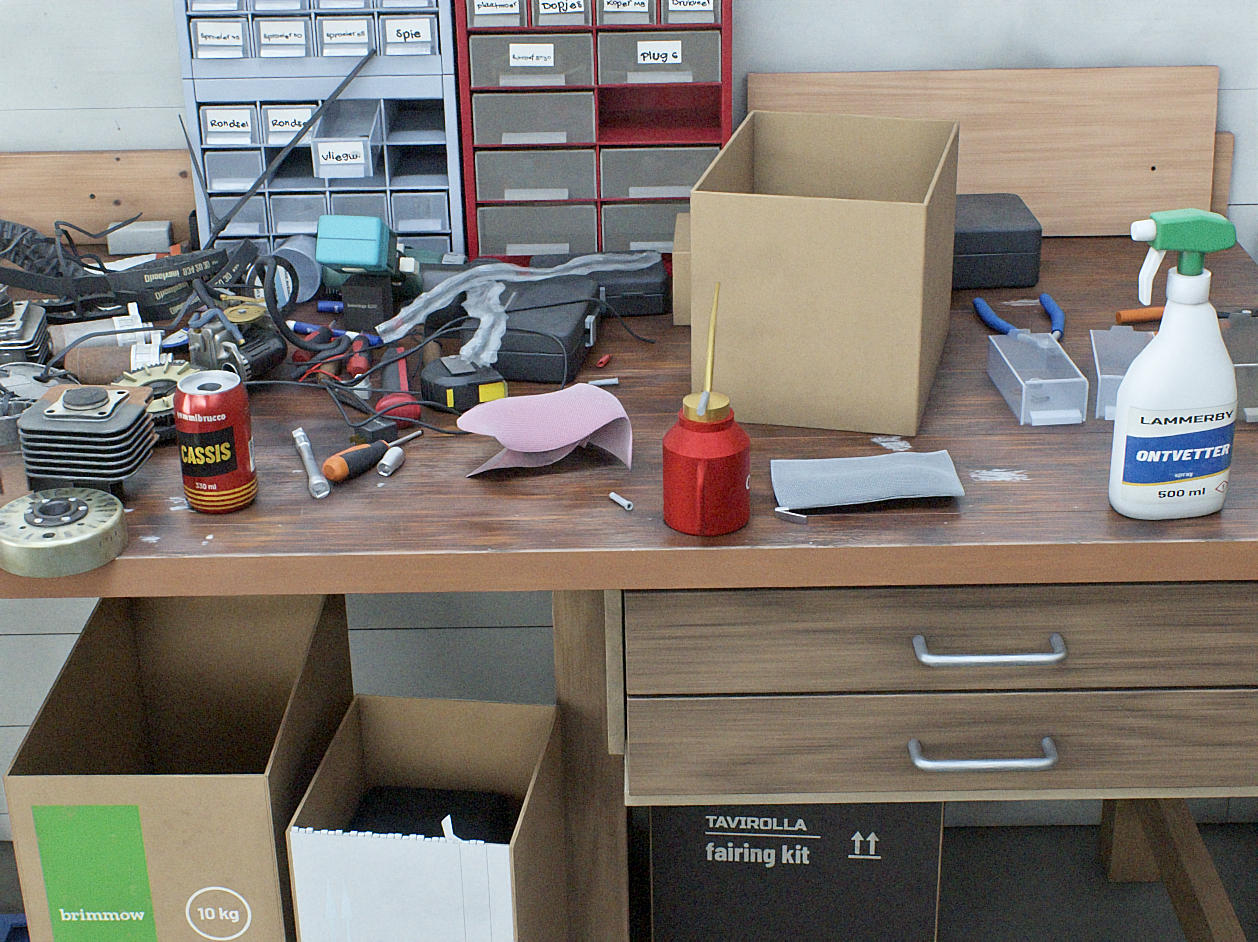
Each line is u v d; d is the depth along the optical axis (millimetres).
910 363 1903
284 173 2374
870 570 1736
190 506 1821
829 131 2135
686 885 2385
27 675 2788
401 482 1860
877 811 2319
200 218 2332
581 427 1849
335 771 2024
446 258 2274
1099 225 2464
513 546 1738
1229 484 1826
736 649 1787
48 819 1915
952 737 1825
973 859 2831
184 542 1755
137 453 1813
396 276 2241
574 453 1912
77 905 1956
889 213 1848
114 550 1726
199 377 1802
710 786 1847
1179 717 1816
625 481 1854
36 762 1986
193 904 1954
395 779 2137
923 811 2314
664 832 2357
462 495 1832
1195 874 2426
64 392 1847
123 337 2134
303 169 2388
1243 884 2768
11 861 2865
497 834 2057
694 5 2232
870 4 2405
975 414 1980
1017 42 2424
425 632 2761
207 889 1946
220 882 1942
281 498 1833
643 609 1770
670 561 1732
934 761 1792
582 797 2147
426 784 2135
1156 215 1673
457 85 2299
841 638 1782
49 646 2769
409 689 2798
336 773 2028
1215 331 1706
